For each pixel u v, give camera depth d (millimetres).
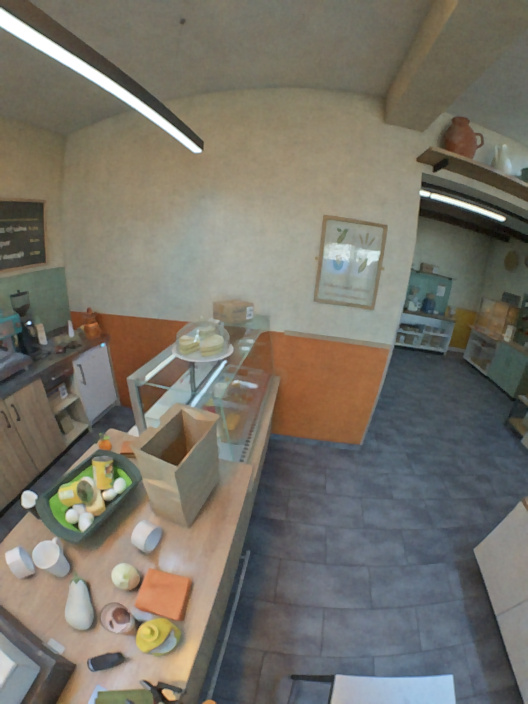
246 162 1545
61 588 400
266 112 1363
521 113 683
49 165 1562
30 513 578
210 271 1915
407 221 1495
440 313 5042
